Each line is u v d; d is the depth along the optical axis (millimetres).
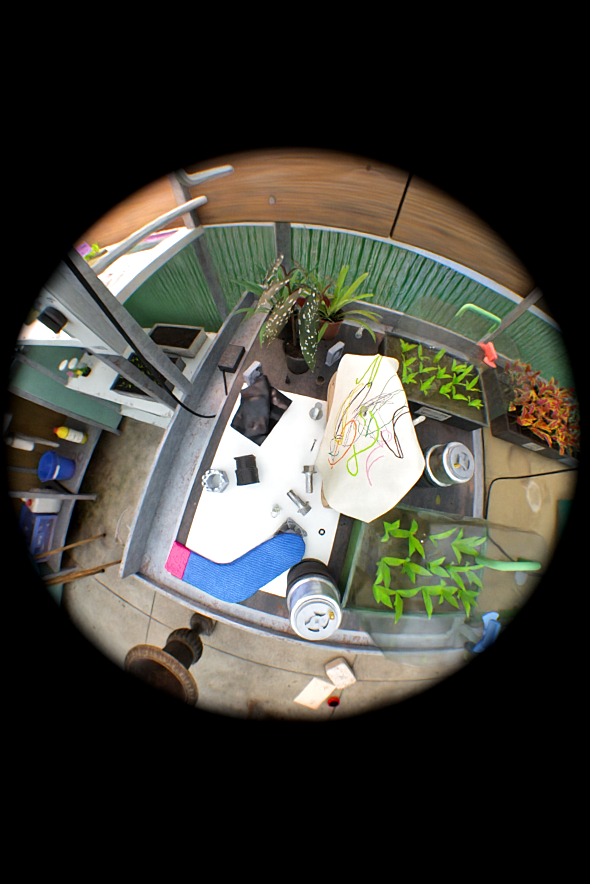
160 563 308
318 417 378
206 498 344
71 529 988
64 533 825
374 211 245
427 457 292
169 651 497
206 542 317
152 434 1237
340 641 261
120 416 1216
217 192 251
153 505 332
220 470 339
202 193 252
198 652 580
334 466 264
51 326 129
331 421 314
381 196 214
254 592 284
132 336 197
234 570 296
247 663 764
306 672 743
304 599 196
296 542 299
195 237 319
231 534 323
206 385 433
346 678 680
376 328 496
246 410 373
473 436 378
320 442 378
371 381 239
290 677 731
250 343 466
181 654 512
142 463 1168
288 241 387
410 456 179
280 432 385
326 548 314
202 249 360
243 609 278
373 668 732
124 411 1083
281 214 292
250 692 686
